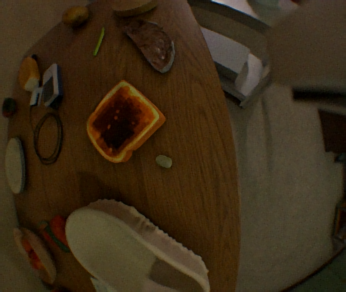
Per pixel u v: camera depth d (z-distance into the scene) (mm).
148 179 234
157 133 236
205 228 214
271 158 870
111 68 260
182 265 134
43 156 281
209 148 222
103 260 185
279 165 854
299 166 819
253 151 897
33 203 287
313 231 716
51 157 275
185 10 244
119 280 165
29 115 306
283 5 245
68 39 301
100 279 147
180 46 240
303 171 808
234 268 197
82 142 260
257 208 862
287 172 838
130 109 224
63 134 265
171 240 176
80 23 285
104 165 248
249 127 910
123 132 224
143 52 236
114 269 181
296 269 685
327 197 719
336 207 654
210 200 217
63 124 272
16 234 232
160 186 230
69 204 260
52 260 239
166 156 232
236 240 203
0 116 319
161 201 229
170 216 225
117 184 242
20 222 310
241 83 791
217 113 223
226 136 219
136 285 172
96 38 277
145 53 236
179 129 231
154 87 242
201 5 331
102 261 182
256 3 265
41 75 310
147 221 183
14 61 347
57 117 274
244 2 272
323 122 752
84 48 281
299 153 825
